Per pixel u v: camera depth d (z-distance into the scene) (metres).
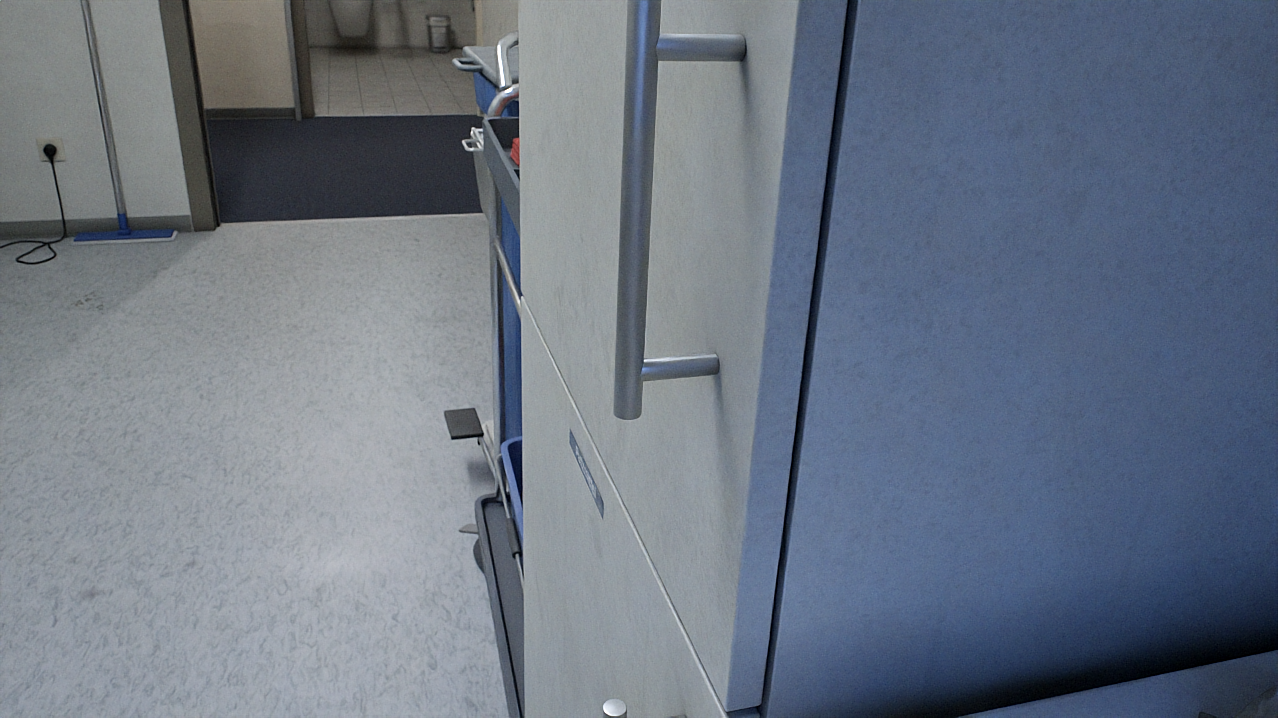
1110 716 0.417
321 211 3.939
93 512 1.967
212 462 2.161
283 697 1.534
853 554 0.410
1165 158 0.371
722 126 0.379
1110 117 0.356
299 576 1.810
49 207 3.471
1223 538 0.476
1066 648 0.477
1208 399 0.433
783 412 0.372
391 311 3.005
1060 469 0.424
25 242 3.443
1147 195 0.376
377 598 1.763
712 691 0.449
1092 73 0.346
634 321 0.382
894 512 0.407
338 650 1.636
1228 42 0.357
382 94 6.405
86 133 3.408
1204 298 0.407
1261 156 0.384
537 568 0.930
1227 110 0.370
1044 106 0.346
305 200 4.073
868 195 0.341
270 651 1.626
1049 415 0.409
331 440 2.271
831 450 0.383
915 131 0.336
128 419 2.320
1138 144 0.365
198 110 3.478
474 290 3.200
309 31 8.236
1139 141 0.364
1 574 1.777
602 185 0.570
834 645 0.429
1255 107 0.373
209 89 5.405
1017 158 0.352
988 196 0.355
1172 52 0.352
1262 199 0.393
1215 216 0.390
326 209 3.967
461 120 5.736
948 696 0.466
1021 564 0.442
